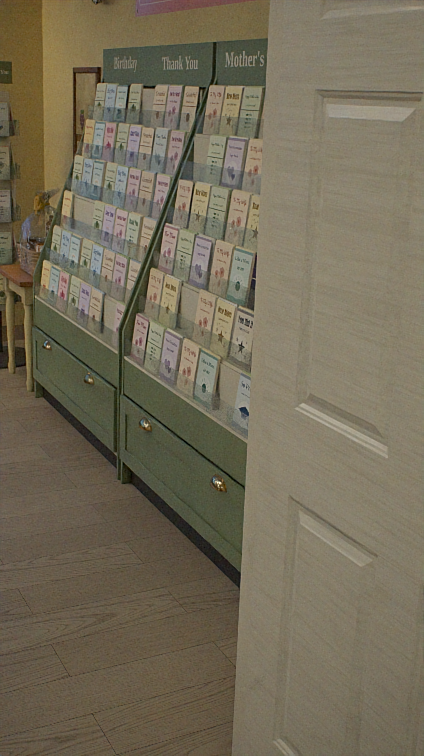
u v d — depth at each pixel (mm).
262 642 2043
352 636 1744
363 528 1676
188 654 2798
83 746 2390
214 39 3799
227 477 3078
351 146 1590
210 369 3221
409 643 1596
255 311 2018
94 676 2677
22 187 5948
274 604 1980
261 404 2012
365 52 1530
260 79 3391
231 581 3227
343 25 1572
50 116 5765
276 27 1832
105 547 3434
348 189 1610
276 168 1795
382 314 1566
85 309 4295
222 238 3393
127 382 3827
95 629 2910
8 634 2866
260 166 3238
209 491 3209
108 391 3986
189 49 3869
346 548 1739
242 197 3273
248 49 3445
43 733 2433
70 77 5374
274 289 1848
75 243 4524
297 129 1721
